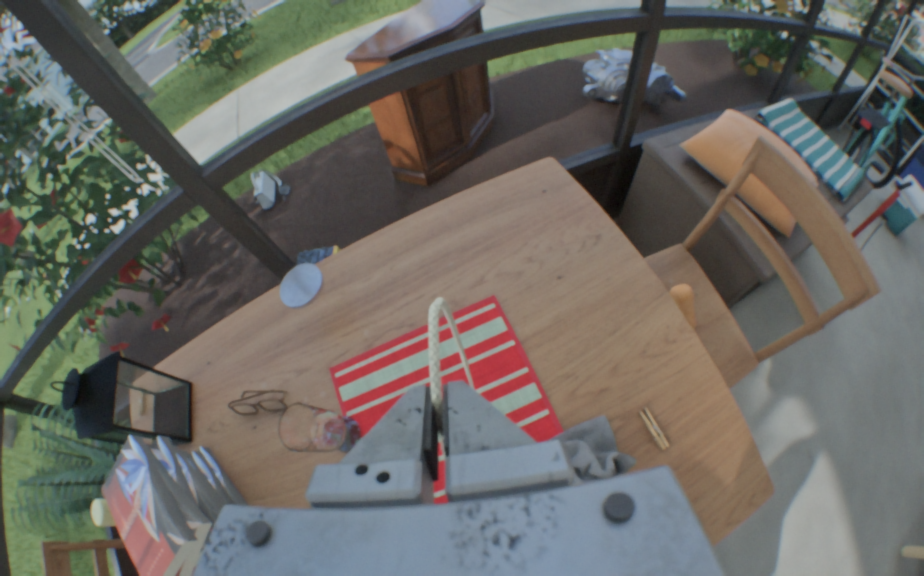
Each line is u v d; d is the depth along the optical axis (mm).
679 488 52
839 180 604
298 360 617
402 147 1469
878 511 607
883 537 545
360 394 567
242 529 63
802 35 528
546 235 597
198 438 611
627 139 929
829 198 627
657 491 53
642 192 991
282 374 615
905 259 842
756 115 777
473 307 577
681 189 810
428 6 1105
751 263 664
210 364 663
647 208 1010
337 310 634
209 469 541
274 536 61
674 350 481
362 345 599
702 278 763
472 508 61
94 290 609
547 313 549
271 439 576
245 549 58
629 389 481
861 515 648
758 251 650
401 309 606
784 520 802
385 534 59
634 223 1125
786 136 713
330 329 624
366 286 638
